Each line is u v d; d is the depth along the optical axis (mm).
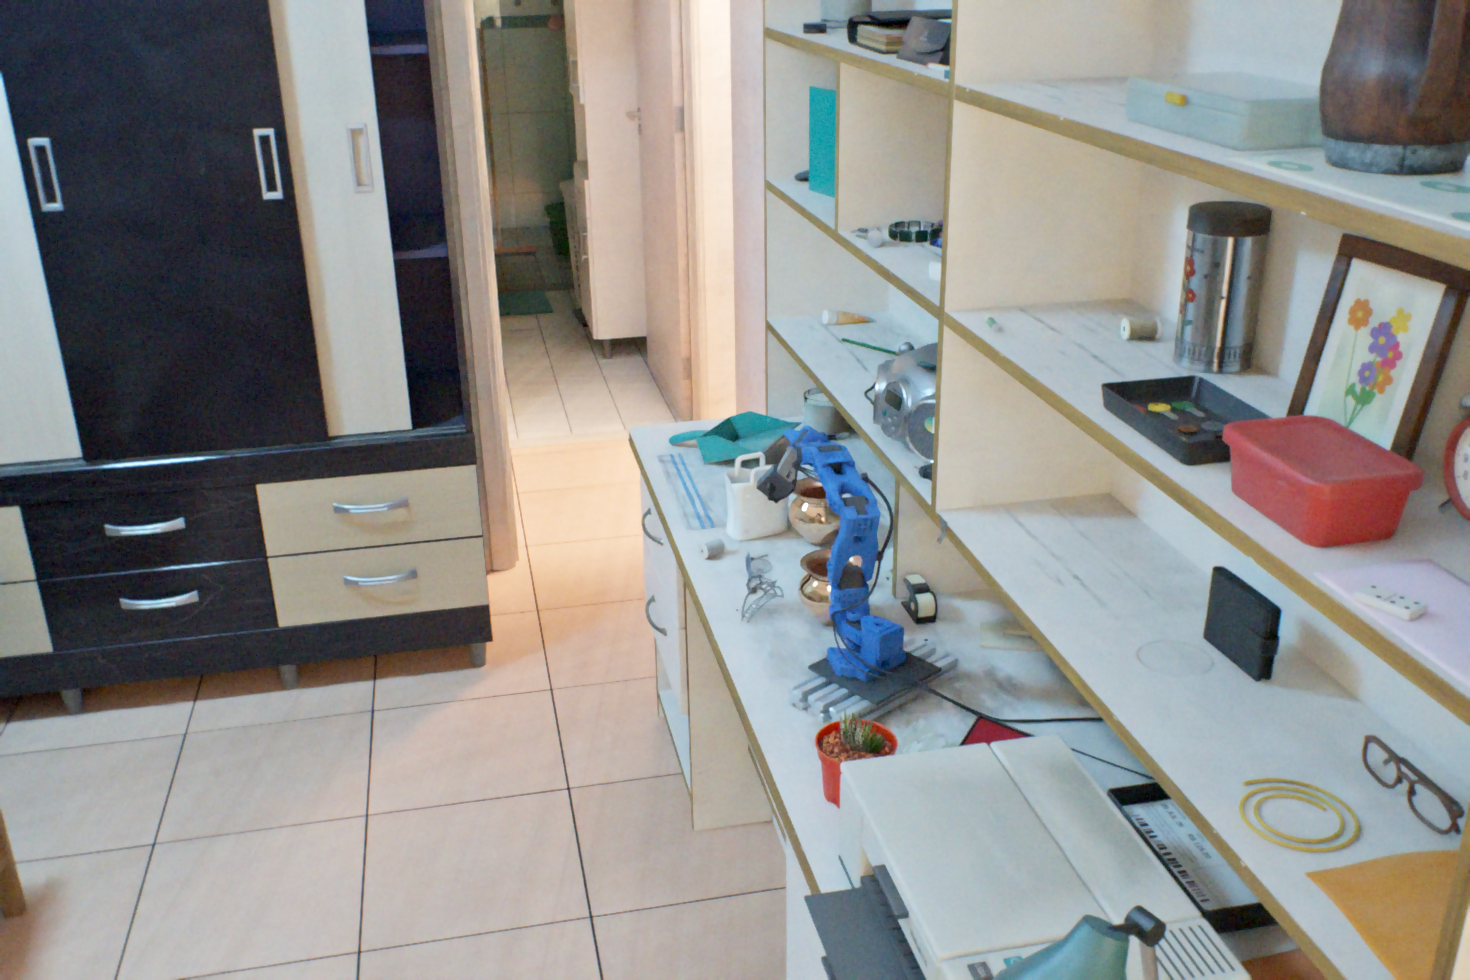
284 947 2574
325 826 2917
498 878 2750
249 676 3506
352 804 2988
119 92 2849
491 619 3769
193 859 2821
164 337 3052
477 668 3523
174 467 3138
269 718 3318
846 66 2273
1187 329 1623
